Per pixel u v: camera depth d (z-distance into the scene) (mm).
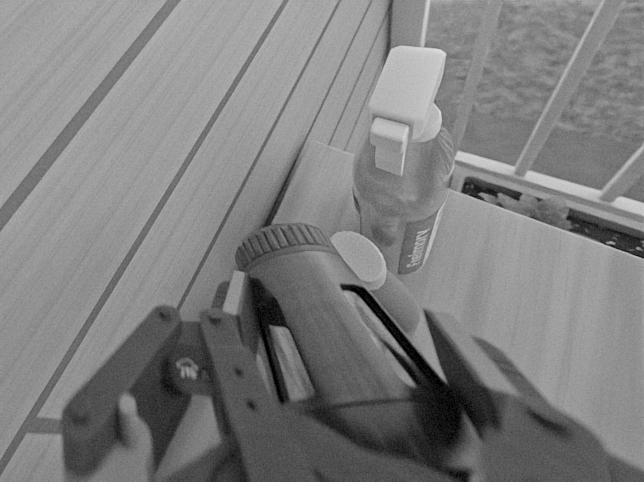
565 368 213
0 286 158
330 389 91
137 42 189
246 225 354
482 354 78
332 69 460
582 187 642
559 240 250
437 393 86
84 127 174
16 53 141
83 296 199
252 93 303
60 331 191
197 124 249
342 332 99
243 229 350
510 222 270
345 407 87
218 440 281
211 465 60
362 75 593
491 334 238
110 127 187
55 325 187
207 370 94
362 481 55
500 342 234
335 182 366
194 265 289
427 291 270
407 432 80
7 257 157
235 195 320
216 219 302
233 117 287
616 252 232
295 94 379
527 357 224
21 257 163
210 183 281
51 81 155
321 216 351
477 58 598
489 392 69
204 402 302
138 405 79
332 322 102
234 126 291
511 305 242
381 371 90
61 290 185
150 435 80
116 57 180
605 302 221
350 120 596
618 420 193
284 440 55
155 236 239
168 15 203
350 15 470
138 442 71
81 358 209
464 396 81
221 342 90
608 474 51
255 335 116
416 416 81
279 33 318
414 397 84
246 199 340
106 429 70
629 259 227
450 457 75
